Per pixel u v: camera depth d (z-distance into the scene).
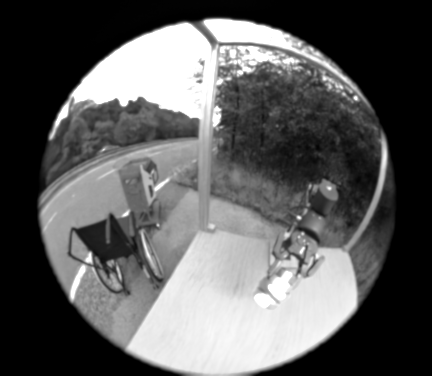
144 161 1.532
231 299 0.298
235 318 0.227
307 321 0.125
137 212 1.374
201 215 0.550
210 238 0.562
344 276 0.216
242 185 2.724
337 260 0.339
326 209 0.173
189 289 0.324
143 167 1.169
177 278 0.357
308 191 0.453
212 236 0.575
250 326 0.190
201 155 0.404
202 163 0.427
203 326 0.196
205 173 0.436
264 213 2.017
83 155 7.955
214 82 0.264
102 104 10.544
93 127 8.928
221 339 0.148
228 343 0.130
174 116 44.025
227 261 0.450
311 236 0.182
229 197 2.525
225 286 0.347
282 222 1.912
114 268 0.661
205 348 0.107
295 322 0.150
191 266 0.415
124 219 0.990
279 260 0.180
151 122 23.229
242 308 0.263
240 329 0.184
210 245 0.524
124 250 0.646
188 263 0.426
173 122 36.897
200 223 0.580
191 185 2.913
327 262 0.359
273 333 0.139
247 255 0.479
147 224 1.495
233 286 0.347
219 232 0.603
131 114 20.369
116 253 0.602
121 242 0.606
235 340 0.141
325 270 0.320
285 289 0.118
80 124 4.702
